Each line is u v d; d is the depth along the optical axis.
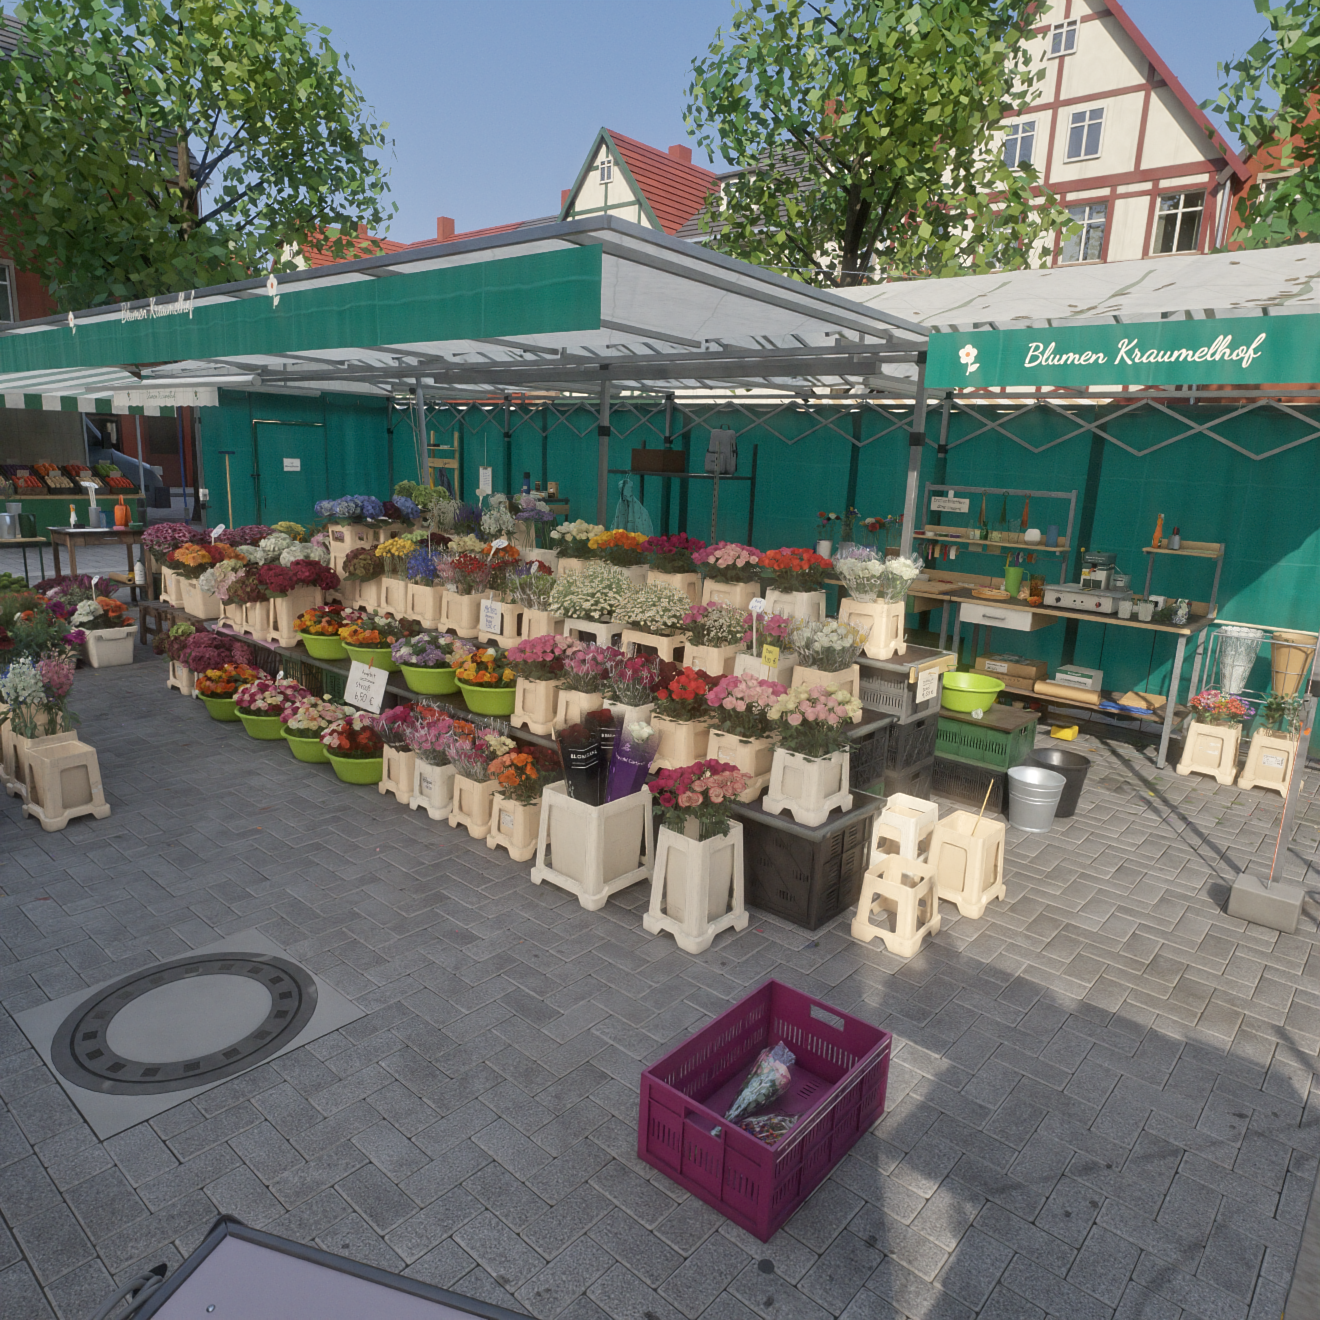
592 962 3.281
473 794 4.267
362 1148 2.371
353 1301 0.800
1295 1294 0.485
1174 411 6.168
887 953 3.429
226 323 4.150
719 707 3.671
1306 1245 0.478
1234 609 6.114
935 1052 2.862
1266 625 5.994
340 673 5.522
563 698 4.320
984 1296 2.028
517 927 3.495
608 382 6.118
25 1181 2.220
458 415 11.105
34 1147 2.330
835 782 3.619
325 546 6.717
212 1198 2.197
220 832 4.209
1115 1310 2.013
